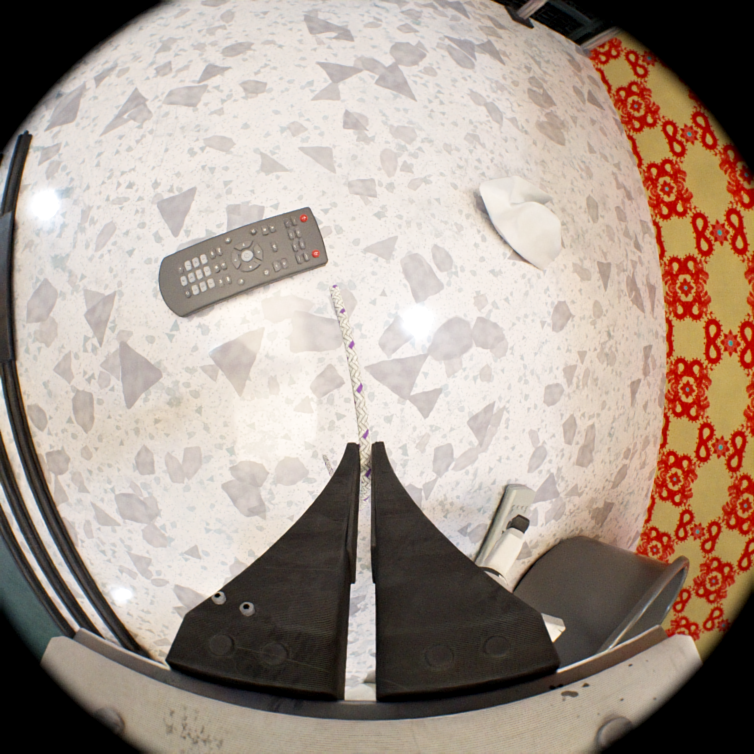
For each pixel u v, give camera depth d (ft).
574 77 1.305
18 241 0.661
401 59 0.999
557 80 1.260
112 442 0.913
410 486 1.267
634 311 1.609
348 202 1.050
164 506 0.995
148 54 0.661
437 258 1.173
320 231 0.967
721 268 1.189
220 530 1.067
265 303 1.022
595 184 1.406
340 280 1.083
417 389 1.218
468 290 1.228
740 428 1.202
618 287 1.531
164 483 0.988
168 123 0.798
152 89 0.730
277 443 1.093
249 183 0.941
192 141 0.846
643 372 1.713
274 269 0.937
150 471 0.968
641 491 1.948
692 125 0.908
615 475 1.748
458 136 1.130
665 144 1.222
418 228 1.136
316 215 1.026
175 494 1.004
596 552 1.356
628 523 1.961
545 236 1.135
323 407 1.124
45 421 0.809
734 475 1.231
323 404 1.123
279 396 1.076
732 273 1.109
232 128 0.881
